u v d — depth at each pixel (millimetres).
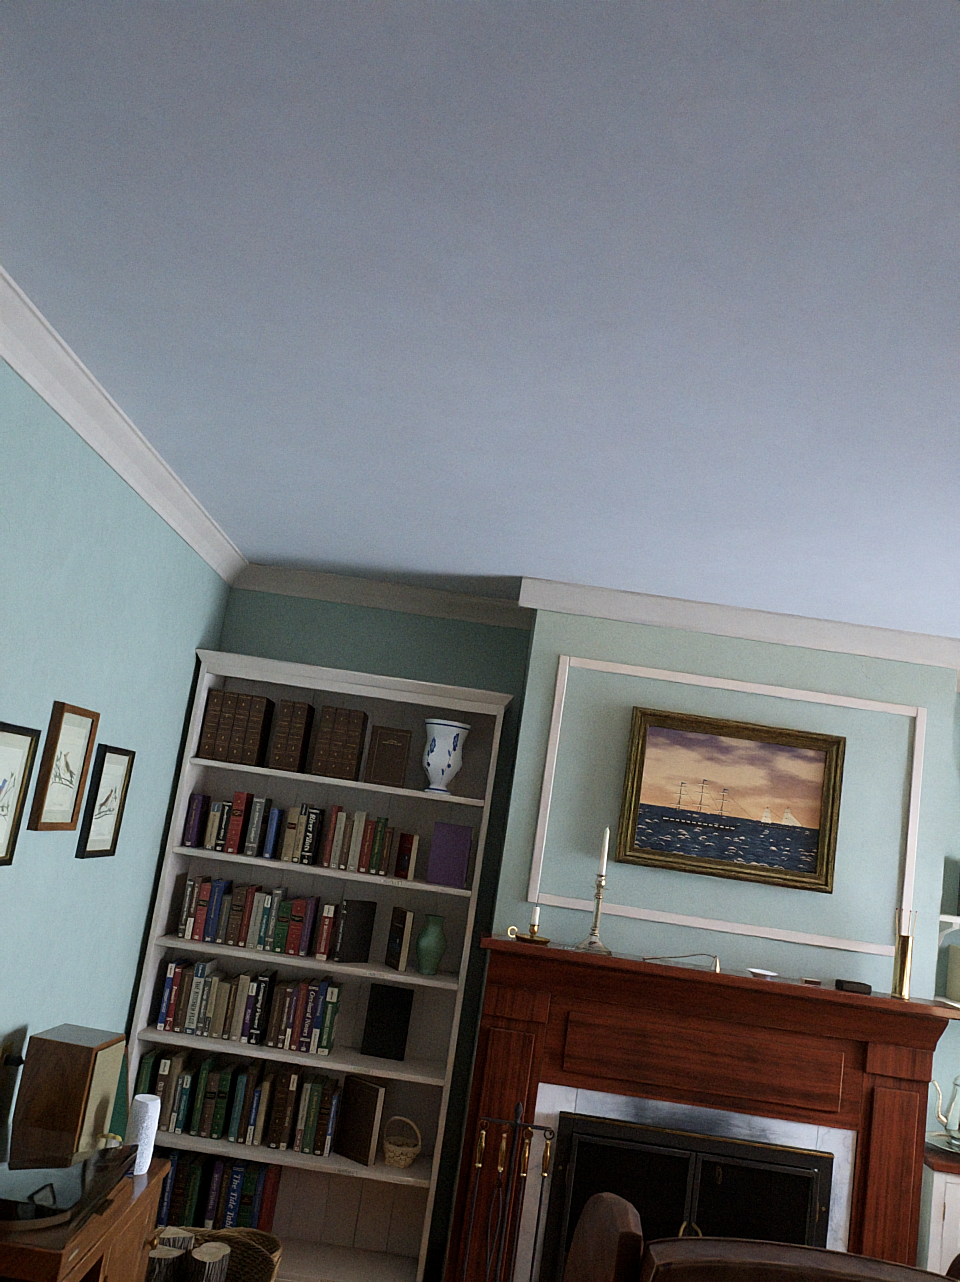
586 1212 1988
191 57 1328
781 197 1431
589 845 3671
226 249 1788
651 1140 3477
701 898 3641
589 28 1184
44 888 2799
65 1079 2614
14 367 2214
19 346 2187
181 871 3962
